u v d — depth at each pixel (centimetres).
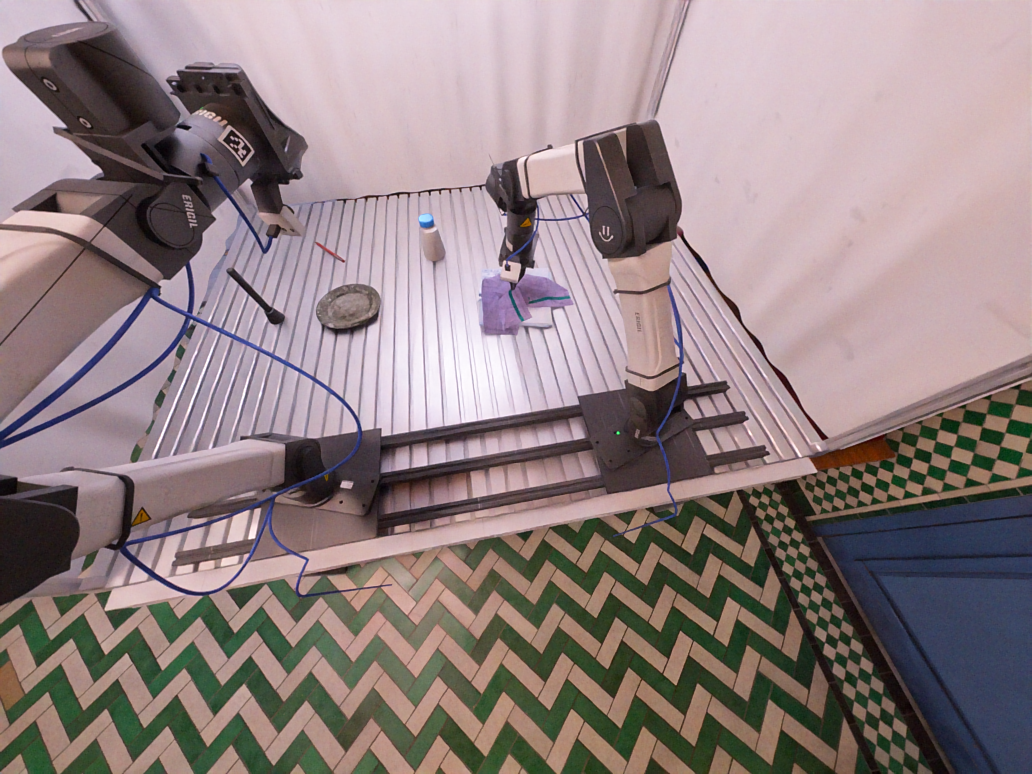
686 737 96.8
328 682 103.5
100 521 24.3
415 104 87.7
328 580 117.9
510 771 93.4
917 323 46.7
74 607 114.1
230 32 71.2
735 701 100.8
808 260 59.6
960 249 41.5
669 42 83.4
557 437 62.1
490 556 121.6
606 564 120.1
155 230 25.0
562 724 98.4
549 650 107.4
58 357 21.8
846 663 105.3
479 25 76.9
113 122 23.5
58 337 21.7
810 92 56.0
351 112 86.3
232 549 50.9
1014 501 74.3
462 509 53.5
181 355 170.4
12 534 19.4
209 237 86.4
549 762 94.3
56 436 50.7
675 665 105.3
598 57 86.1
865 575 108.1
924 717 97.6
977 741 86.5
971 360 41.7
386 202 103.9
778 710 99.7
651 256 38.0
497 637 109.2
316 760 94.7
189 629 110.7
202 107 31.7
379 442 58.9
